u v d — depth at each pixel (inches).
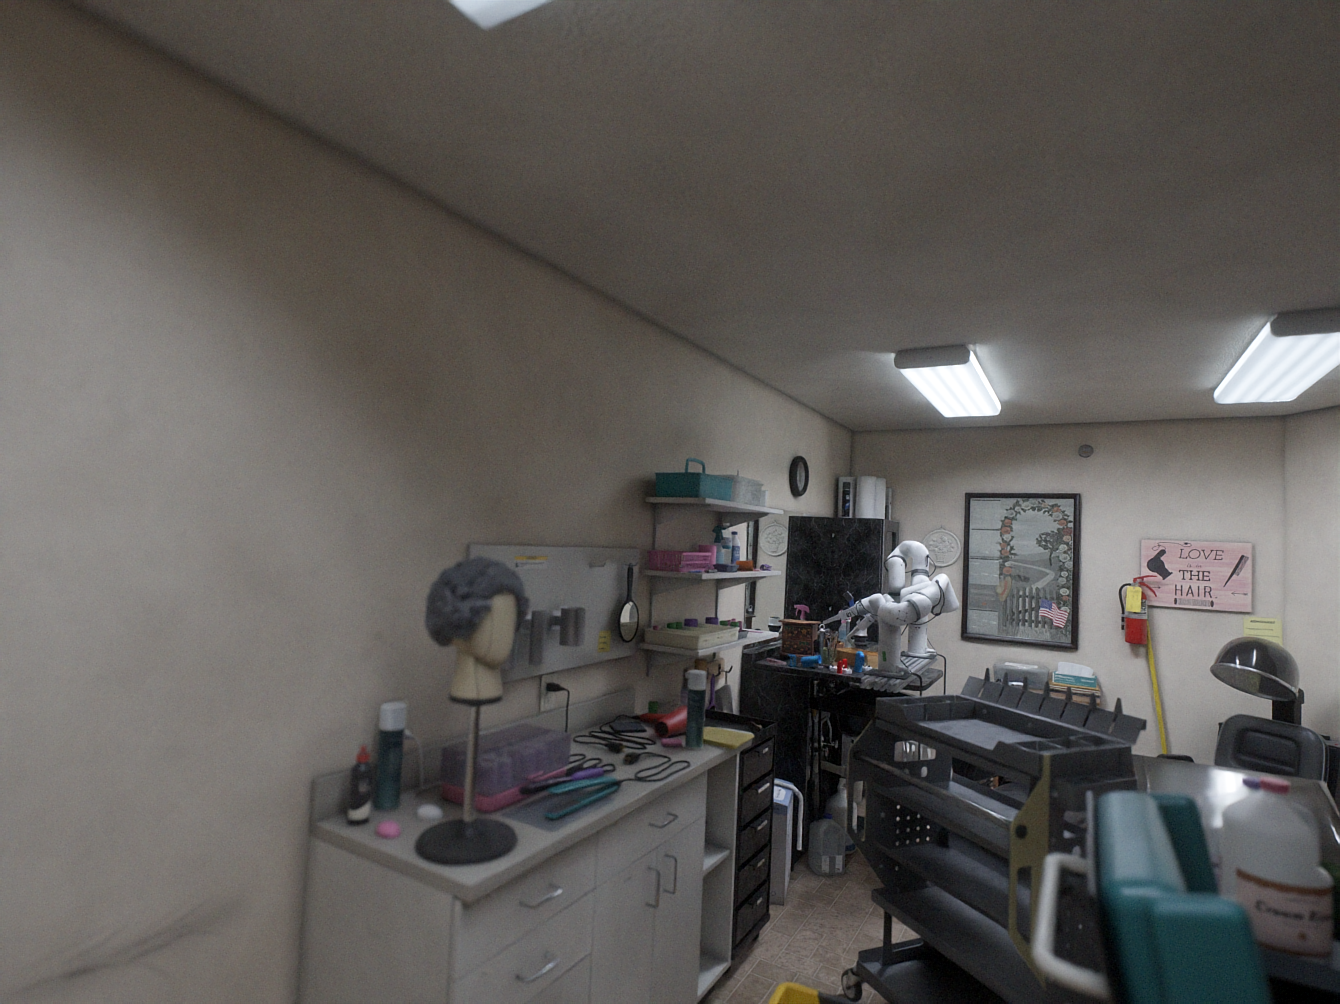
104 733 48.90
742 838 99.89
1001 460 183.19
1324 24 43.52
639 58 49.54
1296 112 52.03
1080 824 115.33
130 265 49.80
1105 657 168.85
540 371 87.29
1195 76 48.70
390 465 68.67
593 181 67.02
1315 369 107.83
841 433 194.86
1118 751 76.94
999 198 66.61
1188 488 162.88
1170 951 33.47
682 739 92.65
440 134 60.26
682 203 70.56
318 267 61.95
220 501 55.23
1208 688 158.61
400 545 69.82
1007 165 60.91
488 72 51.82
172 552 52.38
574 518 93.55
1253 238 72.28
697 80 51.61
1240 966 32.13
